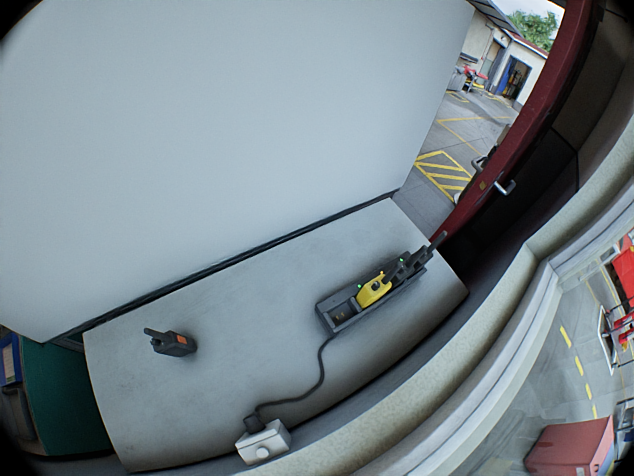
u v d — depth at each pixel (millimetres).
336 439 265
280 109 378
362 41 326
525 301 399
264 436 271
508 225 1367
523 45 4151
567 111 642
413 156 772
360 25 294
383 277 448
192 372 410
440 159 2447
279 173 510
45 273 248
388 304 565
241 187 479
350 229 693
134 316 453
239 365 441
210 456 295
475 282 730
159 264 500
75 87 129
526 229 689
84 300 390
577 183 378
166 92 239
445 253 1652
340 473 225
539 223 546
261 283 565
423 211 1888
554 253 443
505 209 1351
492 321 399
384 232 700
